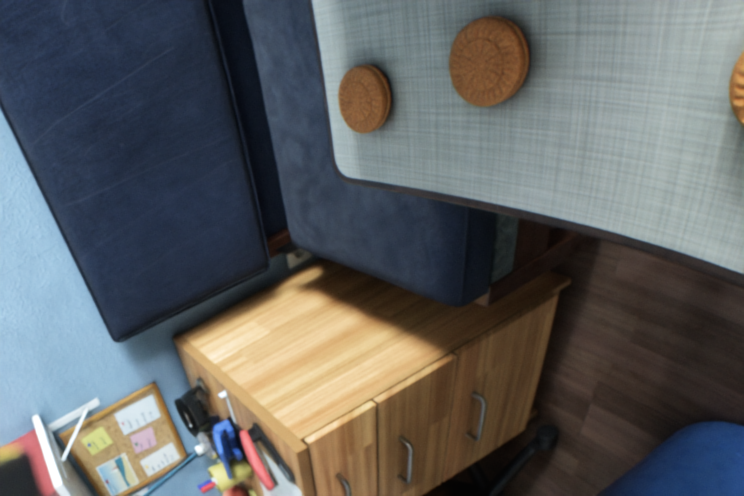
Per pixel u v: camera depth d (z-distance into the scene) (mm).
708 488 622
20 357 1196
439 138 270
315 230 940
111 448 1457
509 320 864
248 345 1133
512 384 980
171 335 1304
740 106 120
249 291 1303
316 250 979
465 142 256
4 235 1016
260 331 1155
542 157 218
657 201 177
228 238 1040
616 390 892
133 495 1614
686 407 757
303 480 900
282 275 1307
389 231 746
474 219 637
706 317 653
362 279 1145
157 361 1339
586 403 979
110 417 1388
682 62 136
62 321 1177
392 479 1026
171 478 1632
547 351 1016
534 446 1113
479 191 266
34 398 1277
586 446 1031
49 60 759
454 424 987
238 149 936
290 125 823
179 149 903
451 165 274
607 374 895
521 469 1281
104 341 1248
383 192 709
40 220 1023
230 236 1039
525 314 858
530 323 879
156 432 1479
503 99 211
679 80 141
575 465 1089
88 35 747
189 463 1618
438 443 1008
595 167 196
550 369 1031
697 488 631
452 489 1510
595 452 1013
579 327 908
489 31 194
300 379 978
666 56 140
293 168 886
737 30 116
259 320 1191
